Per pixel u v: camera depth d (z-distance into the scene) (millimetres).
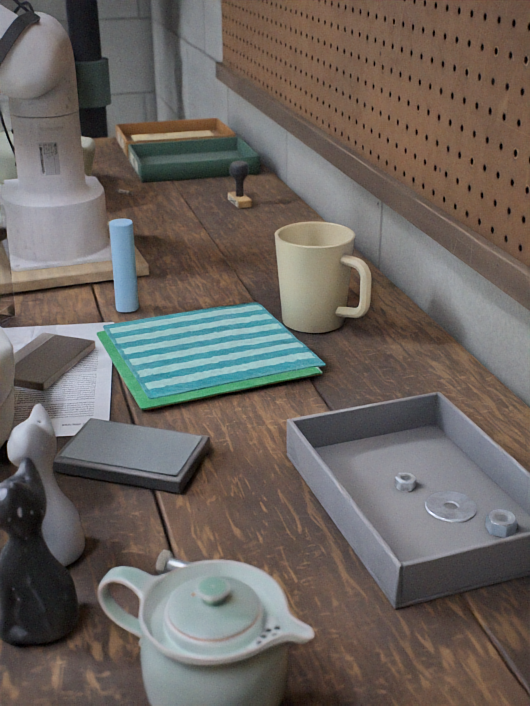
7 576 566
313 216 1368
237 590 498
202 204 1426
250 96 1595
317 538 680
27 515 549
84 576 645
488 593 627
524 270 799
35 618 575
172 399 855
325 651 579
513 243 826
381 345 973
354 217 1252
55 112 1089
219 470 762
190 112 2257
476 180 878
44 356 928
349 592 627
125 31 2631
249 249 1242
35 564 568
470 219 899
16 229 1135
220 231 1310
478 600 620
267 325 1000
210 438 807
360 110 1140
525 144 787
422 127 977
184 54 2241
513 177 812
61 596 578
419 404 801
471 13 849
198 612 482
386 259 1160
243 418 838
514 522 672
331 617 606
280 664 487
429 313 1056
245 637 477
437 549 662
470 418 836
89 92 2172
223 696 468
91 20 2125
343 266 971
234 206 1416
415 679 558
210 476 754
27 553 565
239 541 678
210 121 1839
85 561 660
